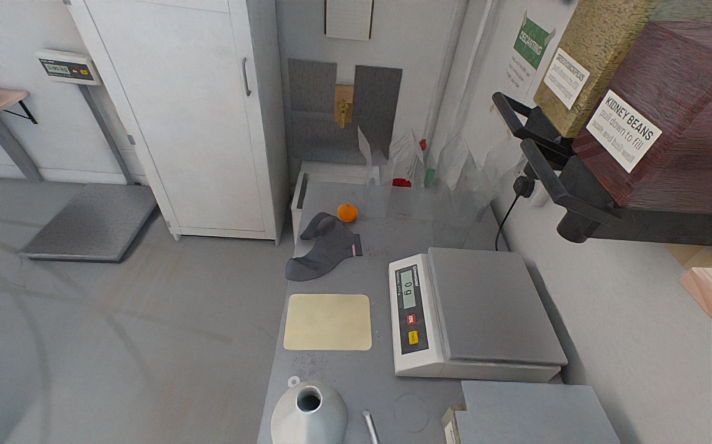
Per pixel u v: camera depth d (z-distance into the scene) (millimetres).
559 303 832
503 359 679
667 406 570
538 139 520
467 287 792
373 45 1794
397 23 1725
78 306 1759
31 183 2350
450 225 1096
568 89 506
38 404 1458
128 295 1821
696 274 307
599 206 433
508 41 1198
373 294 885
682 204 404
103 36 1316
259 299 1865
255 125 1552
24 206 2202
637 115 387
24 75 1922
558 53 538
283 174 2140
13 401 1463
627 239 458
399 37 1769
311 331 796
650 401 598
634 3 413
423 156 2016
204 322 1747
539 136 517
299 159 2274
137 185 2340
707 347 517
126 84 1435
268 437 646
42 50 1771
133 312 1756
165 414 1454
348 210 1034
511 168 1107
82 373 1544
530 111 615
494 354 682
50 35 1785
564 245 826
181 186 1796
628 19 418
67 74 1807
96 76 1818
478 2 1521
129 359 1596
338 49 1807
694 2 403
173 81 1424
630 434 634
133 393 1501
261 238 2061
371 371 746
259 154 1657
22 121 2103
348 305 853
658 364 585
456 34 1761
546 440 613
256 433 1429
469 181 1468
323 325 809
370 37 1761
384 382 732
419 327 755
